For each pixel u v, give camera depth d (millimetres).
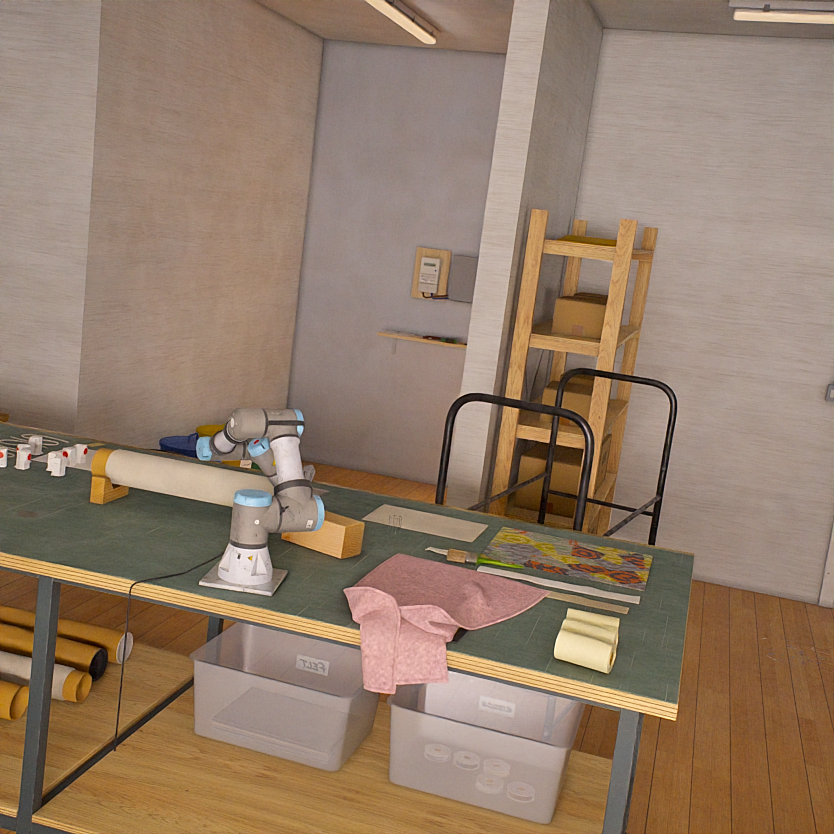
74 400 5321
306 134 7504
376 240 7628
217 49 6104
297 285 7792
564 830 3049
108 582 2601
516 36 4513
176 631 4630
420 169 7475
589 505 4847
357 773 3206
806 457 6012
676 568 3213
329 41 7535
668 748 4123
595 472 4820
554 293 5968
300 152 7453
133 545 2826
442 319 7571
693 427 6154
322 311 7809
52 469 3393
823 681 4994
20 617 3800
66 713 3365
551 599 2800
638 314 6004
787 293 5927
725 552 6198
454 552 3035
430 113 7406
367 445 7850
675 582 3077
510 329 4880
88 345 5331
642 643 2574
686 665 4960
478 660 2368
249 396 7297
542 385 6120
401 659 2402
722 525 6183
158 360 6020
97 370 5444
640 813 3634
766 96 5831
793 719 4539
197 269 6285
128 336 5674
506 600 2736
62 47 5085
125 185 5419
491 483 5070
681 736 4238
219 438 2839
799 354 5951
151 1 5395
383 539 3137
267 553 2649
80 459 3570
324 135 7632
